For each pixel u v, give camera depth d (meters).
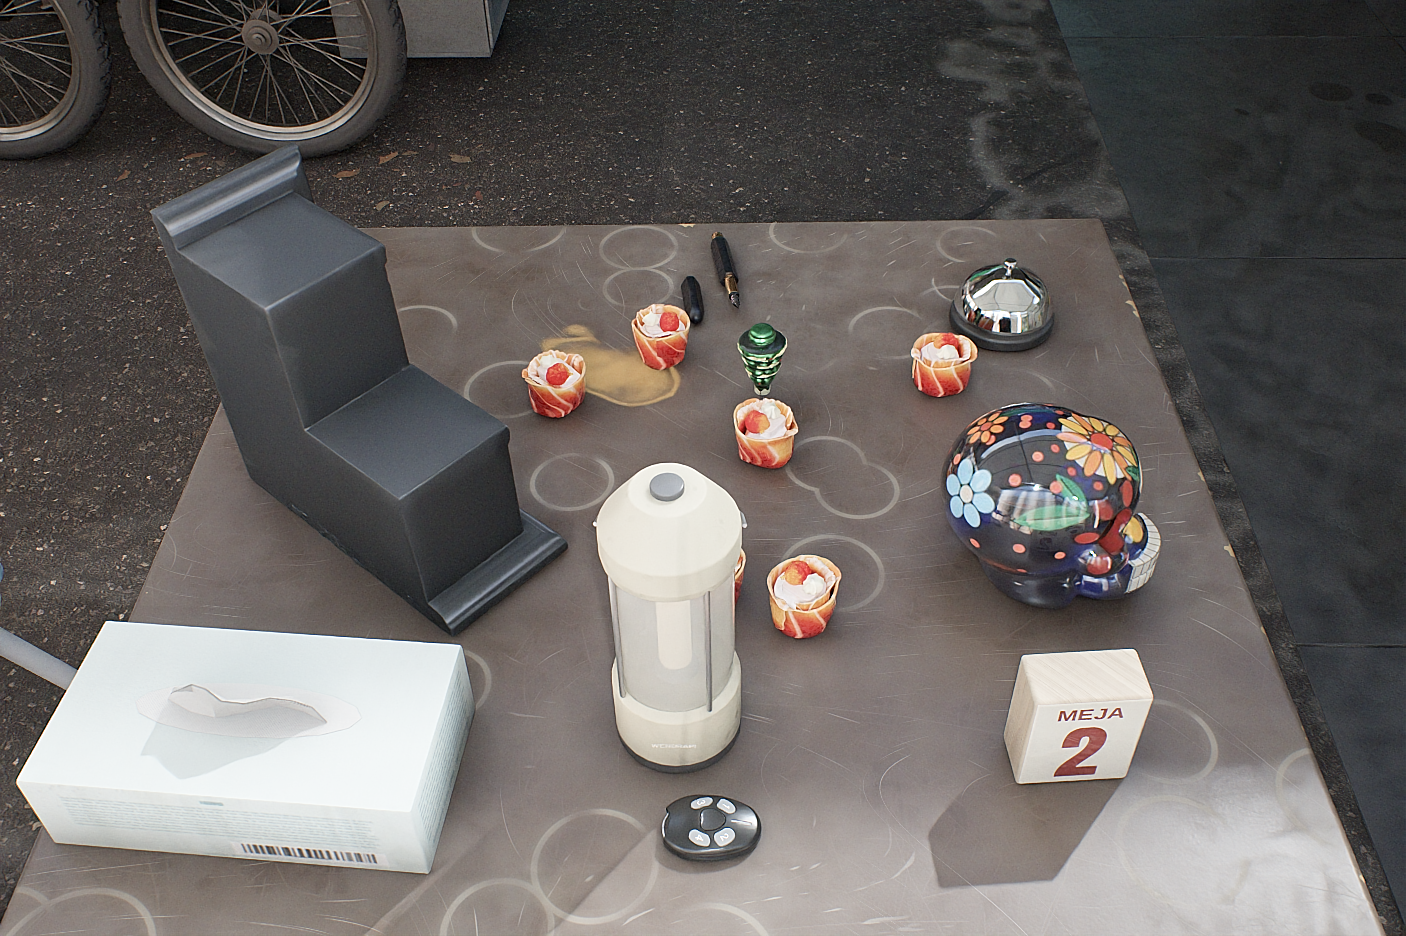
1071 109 2.884
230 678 0.763
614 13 3.287
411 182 2.710
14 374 2.267
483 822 0.761
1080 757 0.756
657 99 2.954
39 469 2.089
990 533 0.817
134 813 0.723
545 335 1.100
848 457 0.983
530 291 1.146
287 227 0.837
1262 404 2.147
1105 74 2.997
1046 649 0.847
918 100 2.927
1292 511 1.967
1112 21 3.197
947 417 1.015
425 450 0.823
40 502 2.033
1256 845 0.741
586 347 1.087
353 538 0.889
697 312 1.098
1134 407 1.019
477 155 2.786
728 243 1.196
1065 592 0.846
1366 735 1.673
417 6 2.927
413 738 0.730
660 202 2.635
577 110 2.923
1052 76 2.999
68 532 1.984
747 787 0.775
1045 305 1.064
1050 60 3.057
